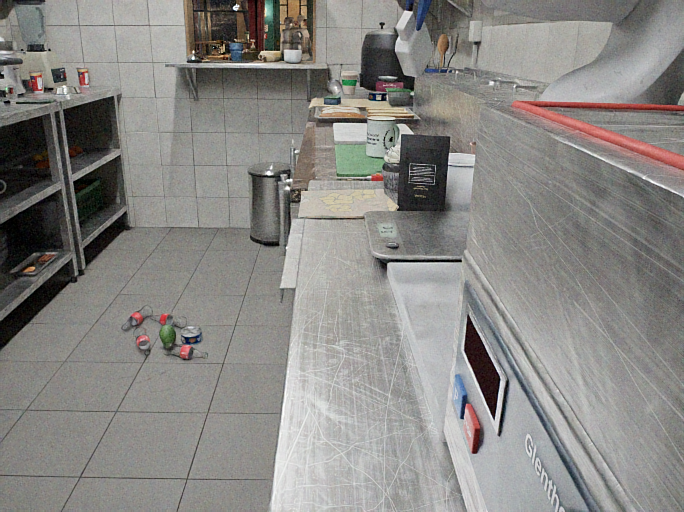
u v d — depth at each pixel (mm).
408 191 946
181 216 3612
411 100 2756
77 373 2049
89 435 1731
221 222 3631
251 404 1902
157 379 2027
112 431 1752
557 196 205
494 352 273
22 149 3333
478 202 312
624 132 297
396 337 561
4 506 1453
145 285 2788
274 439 1736
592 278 177
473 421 301
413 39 1000
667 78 428
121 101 3348
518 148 247
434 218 863
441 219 858
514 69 1882
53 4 3145
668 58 422
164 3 3159
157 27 3204
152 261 3086
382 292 661
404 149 922
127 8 3163
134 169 3497
